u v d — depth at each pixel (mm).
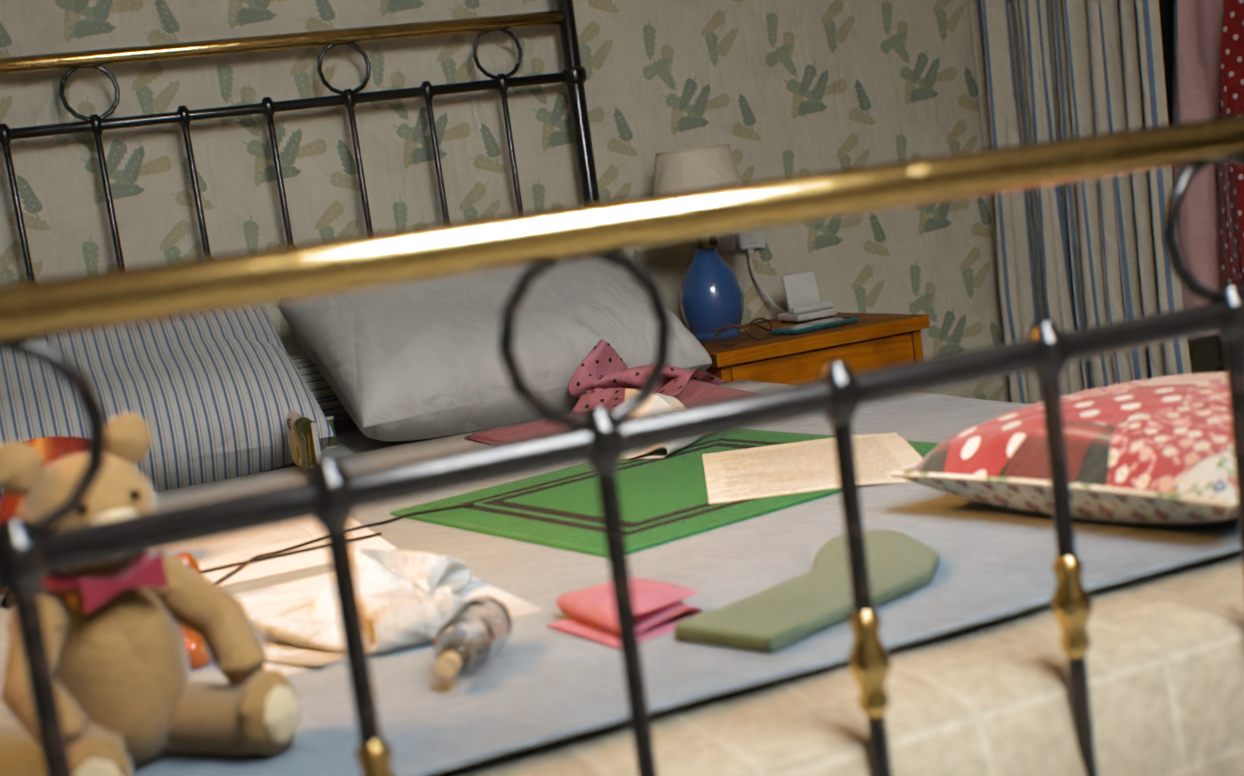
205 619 955
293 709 937
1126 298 2944
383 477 739
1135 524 1211
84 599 893
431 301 2412
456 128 2829
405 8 2775
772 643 1005
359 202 2769
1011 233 3207
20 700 872
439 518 1602
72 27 2558
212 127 2659
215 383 2170
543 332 2355
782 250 3114
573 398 2373
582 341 2354
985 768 902
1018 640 998
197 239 2663
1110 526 1216
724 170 2779
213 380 2174
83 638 911
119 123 2529
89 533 689
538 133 2891
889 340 2758
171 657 940
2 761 1003
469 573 1313
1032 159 869
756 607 1080
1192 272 2895
